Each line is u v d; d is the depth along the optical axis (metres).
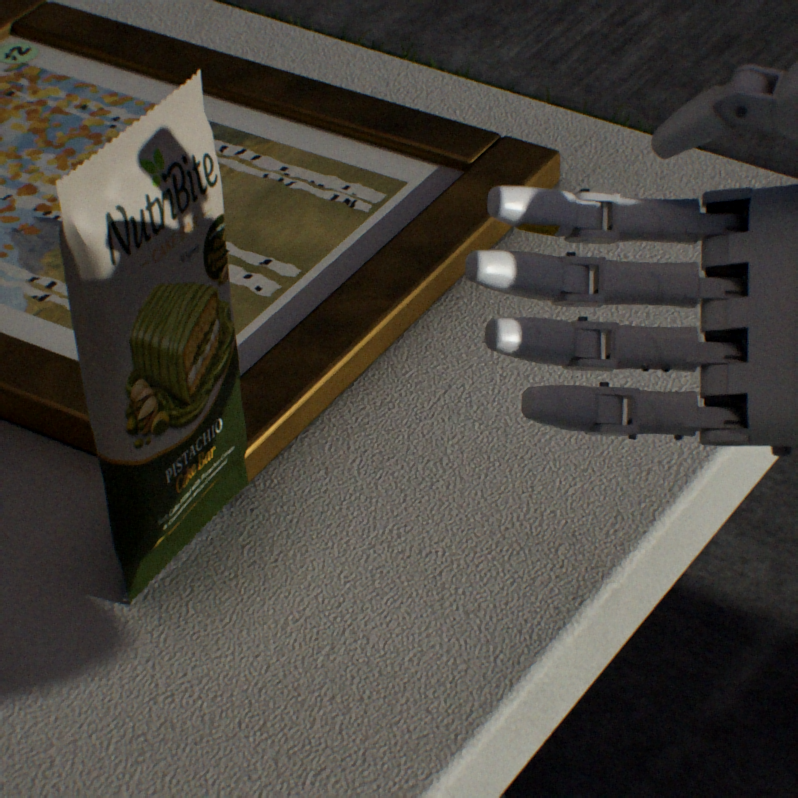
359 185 1.039
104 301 0.740
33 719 0.782
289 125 1.084
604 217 1.036
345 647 0.808
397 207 1.023
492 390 0.930
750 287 0.675
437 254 0.981
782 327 0.666
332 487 0.881
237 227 1.012
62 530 0.863
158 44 1.139
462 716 0.779
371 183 1.040
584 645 0.827
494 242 1.015
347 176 1.046
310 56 1.164
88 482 0.886
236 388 0.826
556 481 0.882
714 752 1.773
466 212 1.008
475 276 0.660
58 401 0.899
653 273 0.684
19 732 0.777
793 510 2.008
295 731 0.775
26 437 0.910
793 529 1.987
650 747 1.778
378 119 1.076
